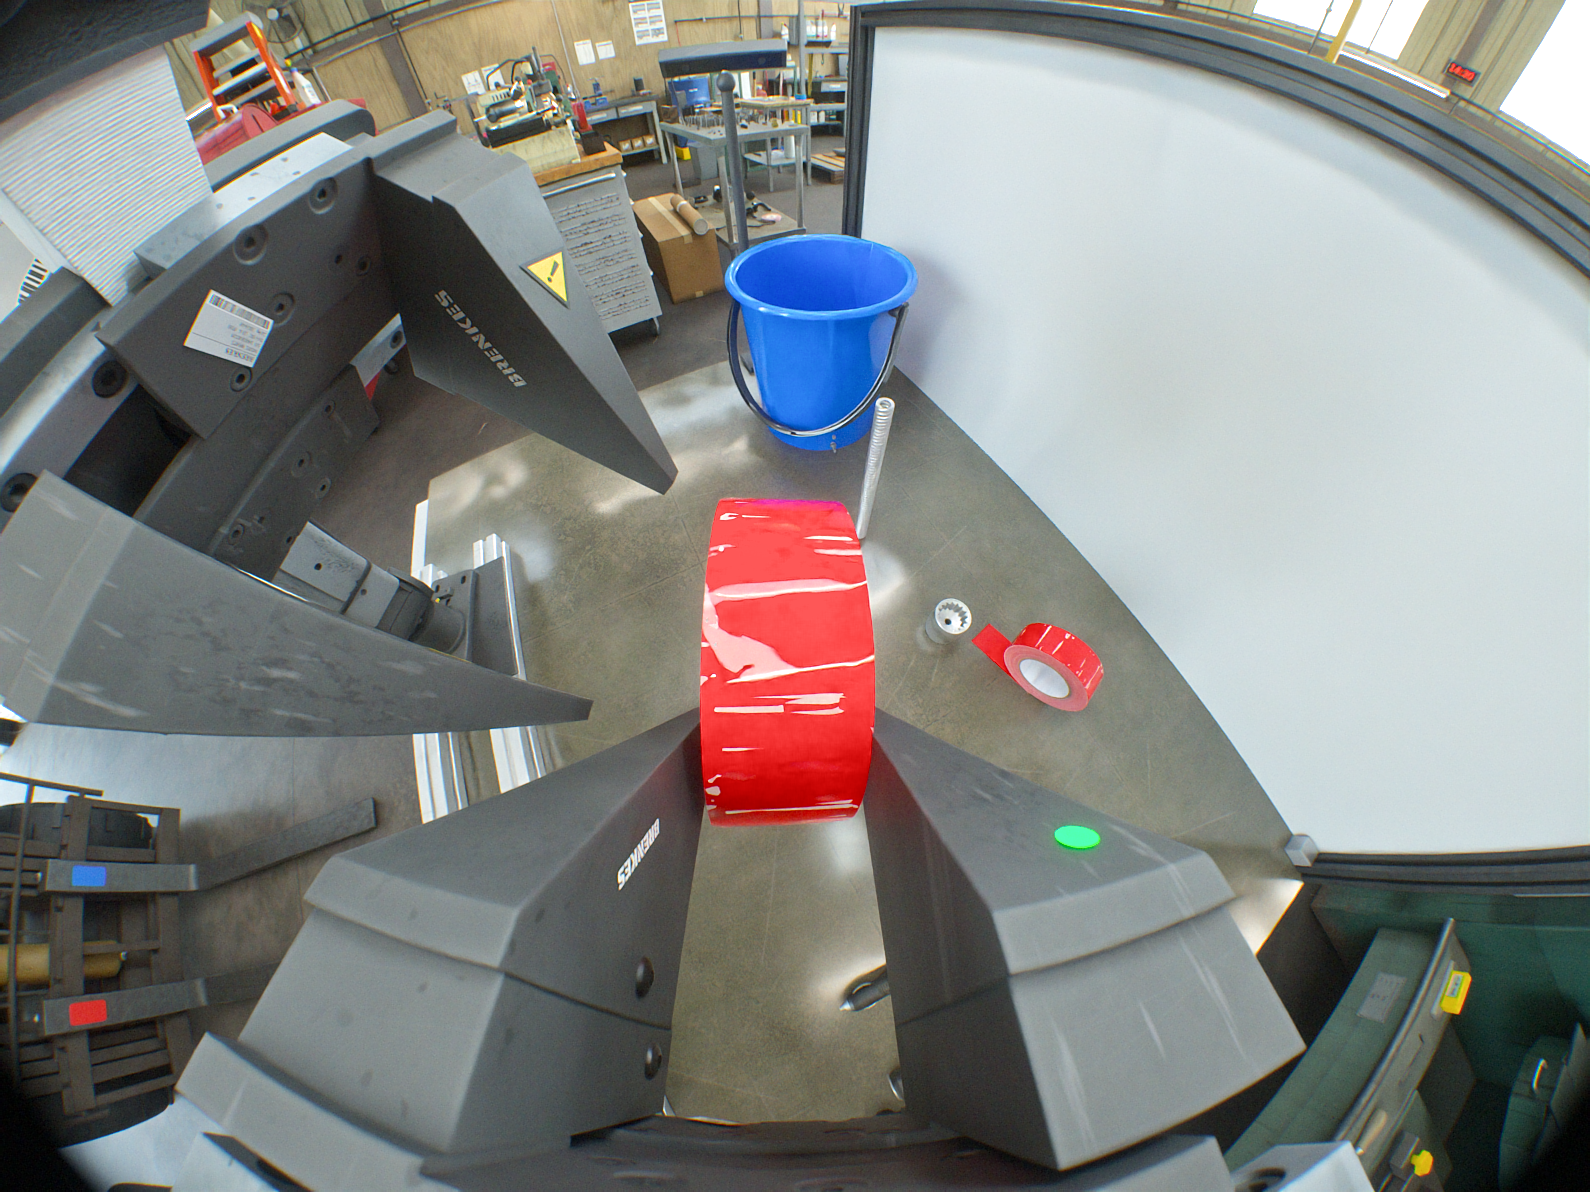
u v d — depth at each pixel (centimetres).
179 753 85.9
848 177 62.1
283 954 59.7
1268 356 25.8
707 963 31.9
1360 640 24.1
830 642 8.7
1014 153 38.1
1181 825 36.1
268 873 72.3
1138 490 44.1
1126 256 33.7
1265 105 16.7
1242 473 31.8
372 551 142.7
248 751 92.9
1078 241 37.4
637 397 11.0
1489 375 11.2
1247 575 34.3
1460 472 14.5
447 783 37.8
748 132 173.5
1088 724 43.8
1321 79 12.0
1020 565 56.0
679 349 208.3
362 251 5.7
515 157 6.5
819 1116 23.2
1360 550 23.0
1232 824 35.0
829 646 8.6
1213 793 37.4
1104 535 51.4
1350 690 25.5
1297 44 200.0
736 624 8.6
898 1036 5.0
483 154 6.3
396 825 88.9
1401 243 13.5
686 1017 28.8
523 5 286.5
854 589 9.3
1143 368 37.6
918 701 46.5
